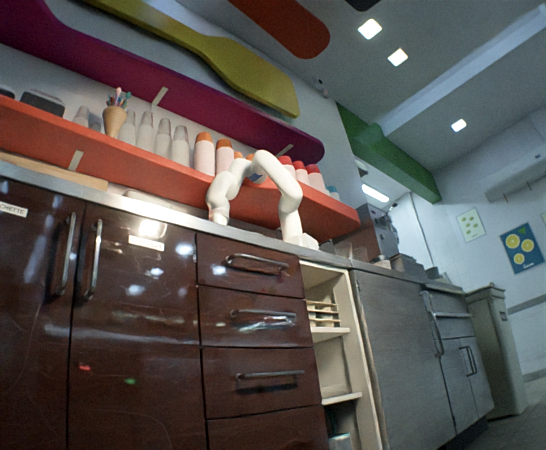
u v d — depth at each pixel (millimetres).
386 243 2044
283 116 2742
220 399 750
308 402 911
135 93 1744
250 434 752
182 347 754
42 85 1396
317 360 1341
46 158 1250
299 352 979
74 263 674
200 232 957
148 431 611
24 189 661
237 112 1973
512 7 2707
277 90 2695
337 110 3612
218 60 2317
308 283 1408
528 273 3748
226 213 1354
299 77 3356
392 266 1844
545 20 2884
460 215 4659
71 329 612
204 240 941
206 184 1556
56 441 494
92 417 556
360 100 3727
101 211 771
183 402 690
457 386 1553
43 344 561
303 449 822
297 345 987
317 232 2106
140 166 1385
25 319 558
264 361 884
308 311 1196
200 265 895
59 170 809
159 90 1753
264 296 992
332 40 3017
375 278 1449
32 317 568
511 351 2111
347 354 1244
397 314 1443
